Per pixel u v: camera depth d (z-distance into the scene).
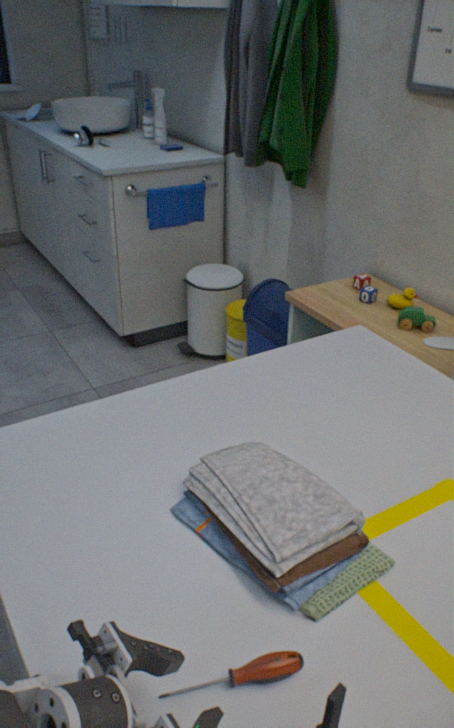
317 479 0.775
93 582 0.695
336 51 1.917
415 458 0.902
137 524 0.775
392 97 1.775
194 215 2.594
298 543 0.673
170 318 2.868
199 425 0.959
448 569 0.724
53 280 3.499
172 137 2.964
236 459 0.810
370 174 1.934
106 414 0.977
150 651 0.524
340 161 2.036
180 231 2.681
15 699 0.405
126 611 0.663
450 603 0.682
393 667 0.614
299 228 2.325
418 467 0.884
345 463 0.888
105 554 0.731
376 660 0.620
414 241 1.850
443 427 0.970
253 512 0.720
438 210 1.742
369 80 1.833
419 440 0.940
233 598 0.682
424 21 1.599
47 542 0.745
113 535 0.758
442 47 1.574
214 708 0.506
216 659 0.617
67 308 3.187
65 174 2.847
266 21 2.091
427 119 1.690
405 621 0.660
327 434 0.947
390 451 0.915
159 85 2.988
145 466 0.871
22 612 0.658
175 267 2.753
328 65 1.927
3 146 3.641
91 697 0.428
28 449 0.897
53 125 3.187
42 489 0.825
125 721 0.436
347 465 0.884
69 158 2.737
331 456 0.901
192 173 2.582
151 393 1.033
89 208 2.675
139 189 2.489
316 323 2.003
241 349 2.516
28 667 0.603
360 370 1.115
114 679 0.457
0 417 2.350
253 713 0.570
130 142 2.836
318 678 0.602
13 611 0.659
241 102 2.209
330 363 1.134
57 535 0.755
